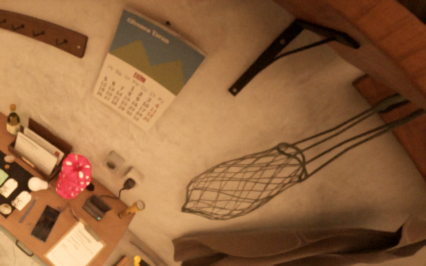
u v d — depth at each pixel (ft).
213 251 1.579
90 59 1.429
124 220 2.638
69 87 1.881
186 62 0.810
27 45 1.738
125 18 0.867
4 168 2.902
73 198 2.751
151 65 1.029
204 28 0.578
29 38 1.639
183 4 0.556
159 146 1.601
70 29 1.269
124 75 1.264
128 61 1.139
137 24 0.848
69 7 1.098
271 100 0.503
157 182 1.954
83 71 1.591
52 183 2.827
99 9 0.972
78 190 2.415
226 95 0.767
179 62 0.850
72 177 2.066
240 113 0.751
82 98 1.883
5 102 2.982
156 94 1.181
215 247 1.436
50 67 1.816
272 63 0.381
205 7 0.475
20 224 2.629
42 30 1.405
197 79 0.876
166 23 0.683
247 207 1.013
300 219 0.608
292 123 0.446
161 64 0.964
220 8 0.416
